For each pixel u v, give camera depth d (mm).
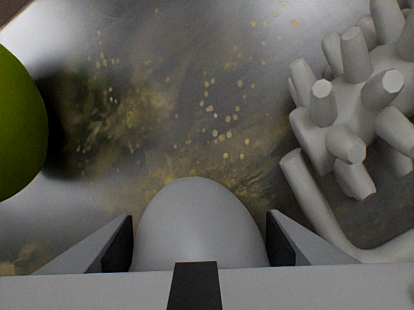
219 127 140
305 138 98
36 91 129
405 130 83
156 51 139
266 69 132
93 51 144
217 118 140
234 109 138
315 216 108
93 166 155
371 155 114
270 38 130
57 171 159
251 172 141
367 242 138
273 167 139
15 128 112
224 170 143
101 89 147
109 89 146
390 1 91
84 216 161
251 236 104
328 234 107
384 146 98
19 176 121
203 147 143
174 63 138
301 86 100
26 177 126
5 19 1067
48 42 147
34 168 128
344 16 123
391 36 93
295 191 110
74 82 148
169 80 140
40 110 128
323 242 86
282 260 94
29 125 119
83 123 152
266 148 138
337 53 103
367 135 94
